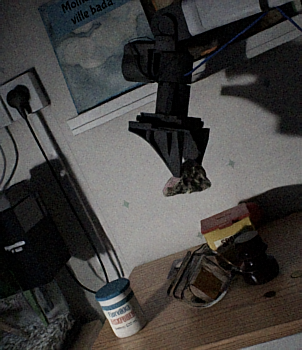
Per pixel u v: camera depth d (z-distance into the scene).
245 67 1.060
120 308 0.886
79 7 1.072
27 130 1.197
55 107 1.167
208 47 1.001
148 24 1.032
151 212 1.196
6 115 1.162
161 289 1.031
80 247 1.261
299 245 0.945
